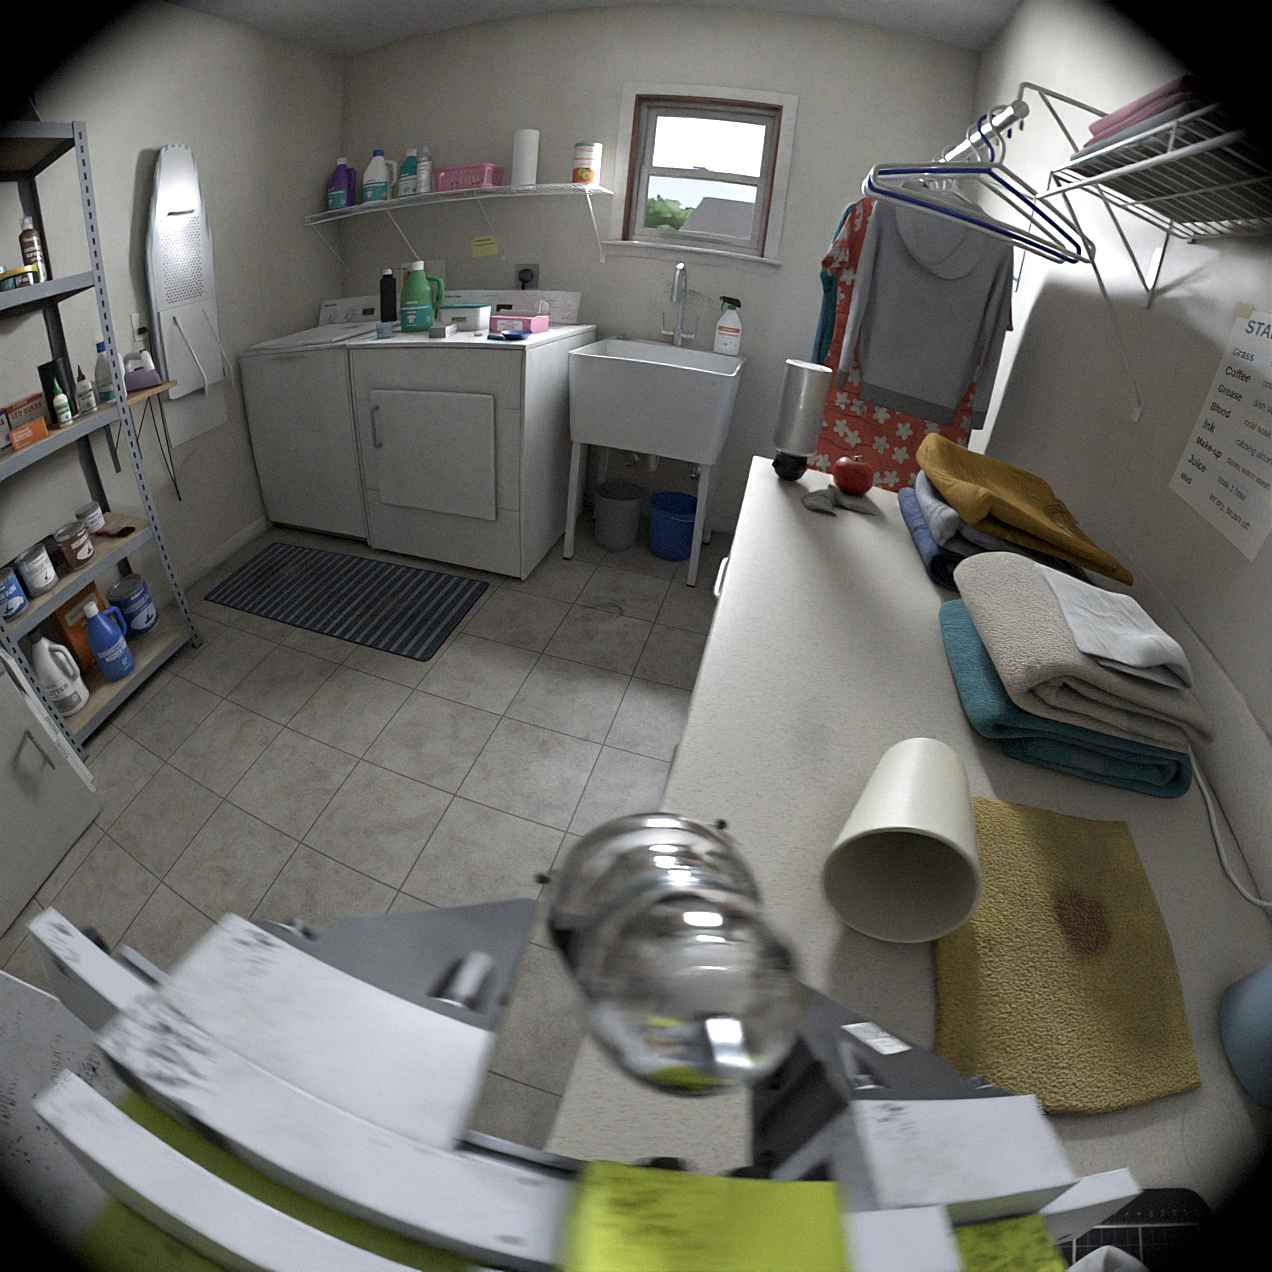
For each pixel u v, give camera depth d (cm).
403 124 165.2
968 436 112.6
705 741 38.5
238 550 222.7
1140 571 55.0
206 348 160.1
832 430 123.6
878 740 39.6
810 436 72.8
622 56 134.0
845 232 92.0
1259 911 24.3
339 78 147.1
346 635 181.5
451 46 137.2
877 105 124.2
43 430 88.9
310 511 223.1
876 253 88.5
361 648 177.6
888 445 120.4
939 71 106.4
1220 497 39.7
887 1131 5.6
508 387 165.4
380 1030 5.6
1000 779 36.9
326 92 146.5
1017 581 41.6
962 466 64.6
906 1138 5.4
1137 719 32.5
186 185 112.8
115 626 133.8
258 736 143.1
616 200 177.3
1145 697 30.9
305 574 209.3
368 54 140.3
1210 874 28.1
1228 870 27.4
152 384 129.5
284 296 193.4
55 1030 15.3
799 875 30.6
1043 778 37.1
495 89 150.7
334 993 5.9
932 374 99.0
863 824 25.6
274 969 5.8
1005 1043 21.0
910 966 25.7
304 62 126.2
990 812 33.8
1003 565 43.8
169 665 160.4
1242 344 32.7
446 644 183.0
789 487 77.5
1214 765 36.1
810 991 11.0
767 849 32.0
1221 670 37.6
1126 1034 19.6
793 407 70.7
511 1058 89.0
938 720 41.8
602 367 173.6
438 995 7.4
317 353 173.4
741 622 49.8
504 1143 5.7
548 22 126.7
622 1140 18.7
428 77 148.3
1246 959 21.5
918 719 41.7
